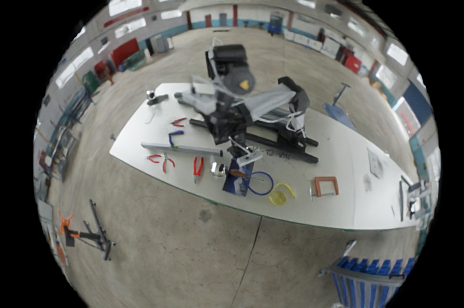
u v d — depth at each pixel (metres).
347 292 0.475
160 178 0.664
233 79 0.208
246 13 6.859
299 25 6.499
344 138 0.837
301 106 0.387
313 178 0.684
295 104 0.396
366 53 4.459
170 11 4.974
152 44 3.438
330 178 0.669
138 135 0.797
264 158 0.730
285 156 0.740
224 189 0.649
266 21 7.382
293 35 5.132
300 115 0.466
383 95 4.721
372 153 0.792
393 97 3.647
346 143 0.815
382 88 5.031
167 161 0.710
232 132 0.415
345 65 5.108
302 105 0.383
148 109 0.922
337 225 0.556
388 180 0.668
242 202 0.627
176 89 1.032
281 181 0.675
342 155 0.762
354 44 4.707
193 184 0.658
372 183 0.662
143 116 0.886
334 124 0.896
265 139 0.749
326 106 2.002
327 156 0.751
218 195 0.638
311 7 3.261
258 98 0.362
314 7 3.391
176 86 1.058
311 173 0.697
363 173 0.701
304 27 6.473
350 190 0.646
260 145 0.766
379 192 0.623
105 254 0.782
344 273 0.634
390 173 0.704
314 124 0.870
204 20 8.132
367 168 0.722
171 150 0.730
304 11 4.105
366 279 0.306
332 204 0.613
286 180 0.678
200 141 0.770
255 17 7.184
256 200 0.632
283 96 0.345
